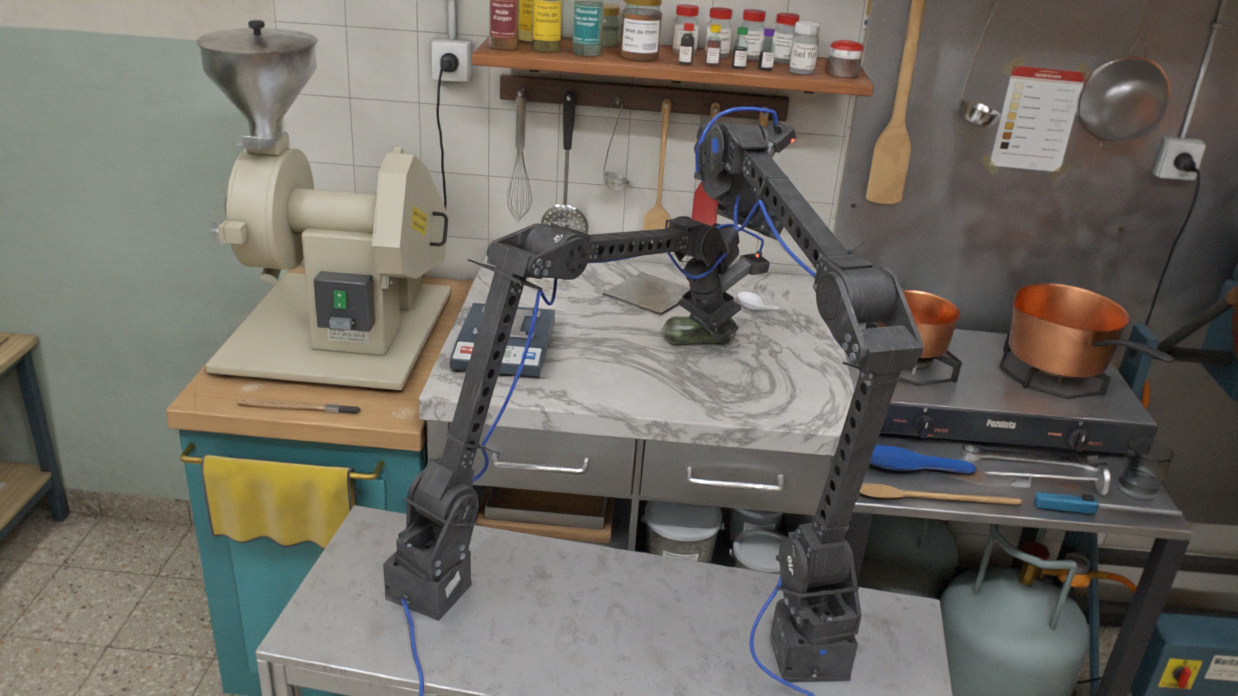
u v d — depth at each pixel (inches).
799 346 78.85
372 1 82.74
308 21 83.80
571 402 69.52
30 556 103.18
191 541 106.95
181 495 107.79
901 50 81.76
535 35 77.09
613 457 71.29
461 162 88.54
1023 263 89.35
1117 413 78.68
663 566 63.93
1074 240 88.07
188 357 99.85
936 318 84.64
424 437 72.21
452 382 70.88
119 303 97.59
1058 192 86.22
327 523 72.57
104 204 92.91
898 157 83.40
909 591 86.63
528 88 84.48
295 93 70.20
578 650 57.17
